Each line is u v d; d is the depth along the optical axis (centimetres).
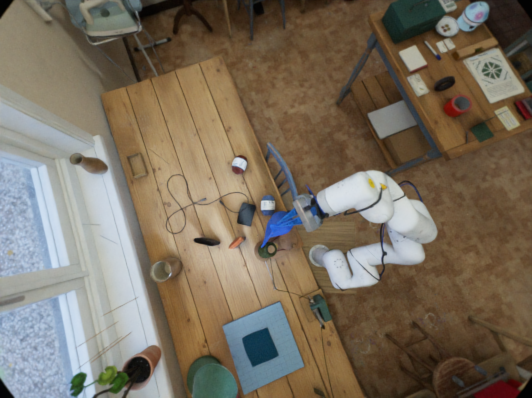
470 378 122.4
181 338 96.6
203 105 117.1
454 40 122.5
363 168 190.5
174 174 110.1
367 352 164.4
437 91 116.9
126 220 93.6
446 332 167.4
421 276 174.5
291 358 94.3
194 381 63.9
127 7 105.3
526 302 171.7
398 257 73.2
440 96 116.5
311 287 100.7
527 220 183.1
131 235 93.1
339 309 169.6
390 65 130.5
